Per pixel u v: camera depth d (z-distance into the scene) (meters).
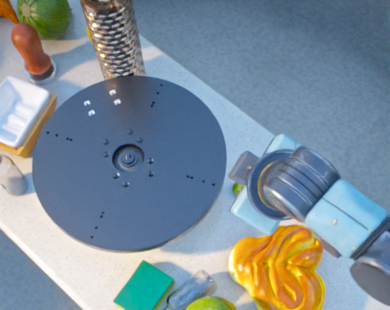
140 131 0.680
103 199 0.654
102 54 0.673
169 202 0.646
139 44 0.686
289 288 0.621
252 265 0.638
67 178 0.666
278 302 0.624
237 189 0.698
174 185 0.653
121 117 0.688
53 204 0.656
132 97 0.697
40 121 0.732
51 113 0.761
